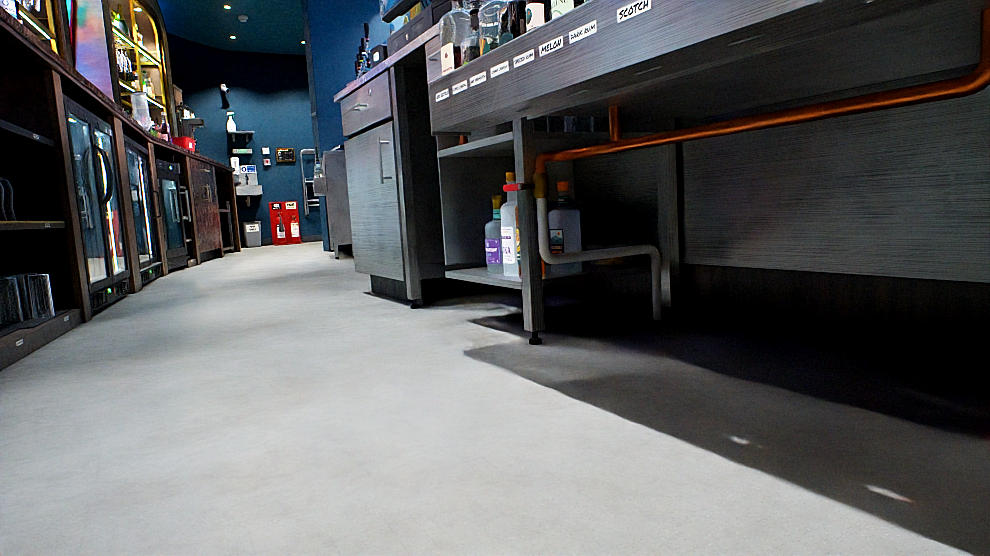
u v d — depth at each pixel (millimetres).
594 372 1302
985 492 708
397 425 1051
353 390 1277
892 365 1223
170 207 4930
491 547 656
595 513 714
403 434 1006
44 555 695
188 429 1095
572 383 1233
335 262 4905
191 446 1010
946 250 1214
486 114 1160
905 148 1259
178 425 1121
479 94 1163
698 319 1791
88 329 2288
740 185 1614
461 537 680
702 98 1315
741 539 642
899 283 1305
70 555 692
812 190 1443
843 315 1418
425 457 907
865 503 700
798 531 651
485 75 1135
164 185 4821
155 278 4412
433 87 1335
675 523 682
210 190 6135
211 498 814
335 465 897
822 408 1009
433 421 1060
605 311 2011
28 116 2331
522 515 720
